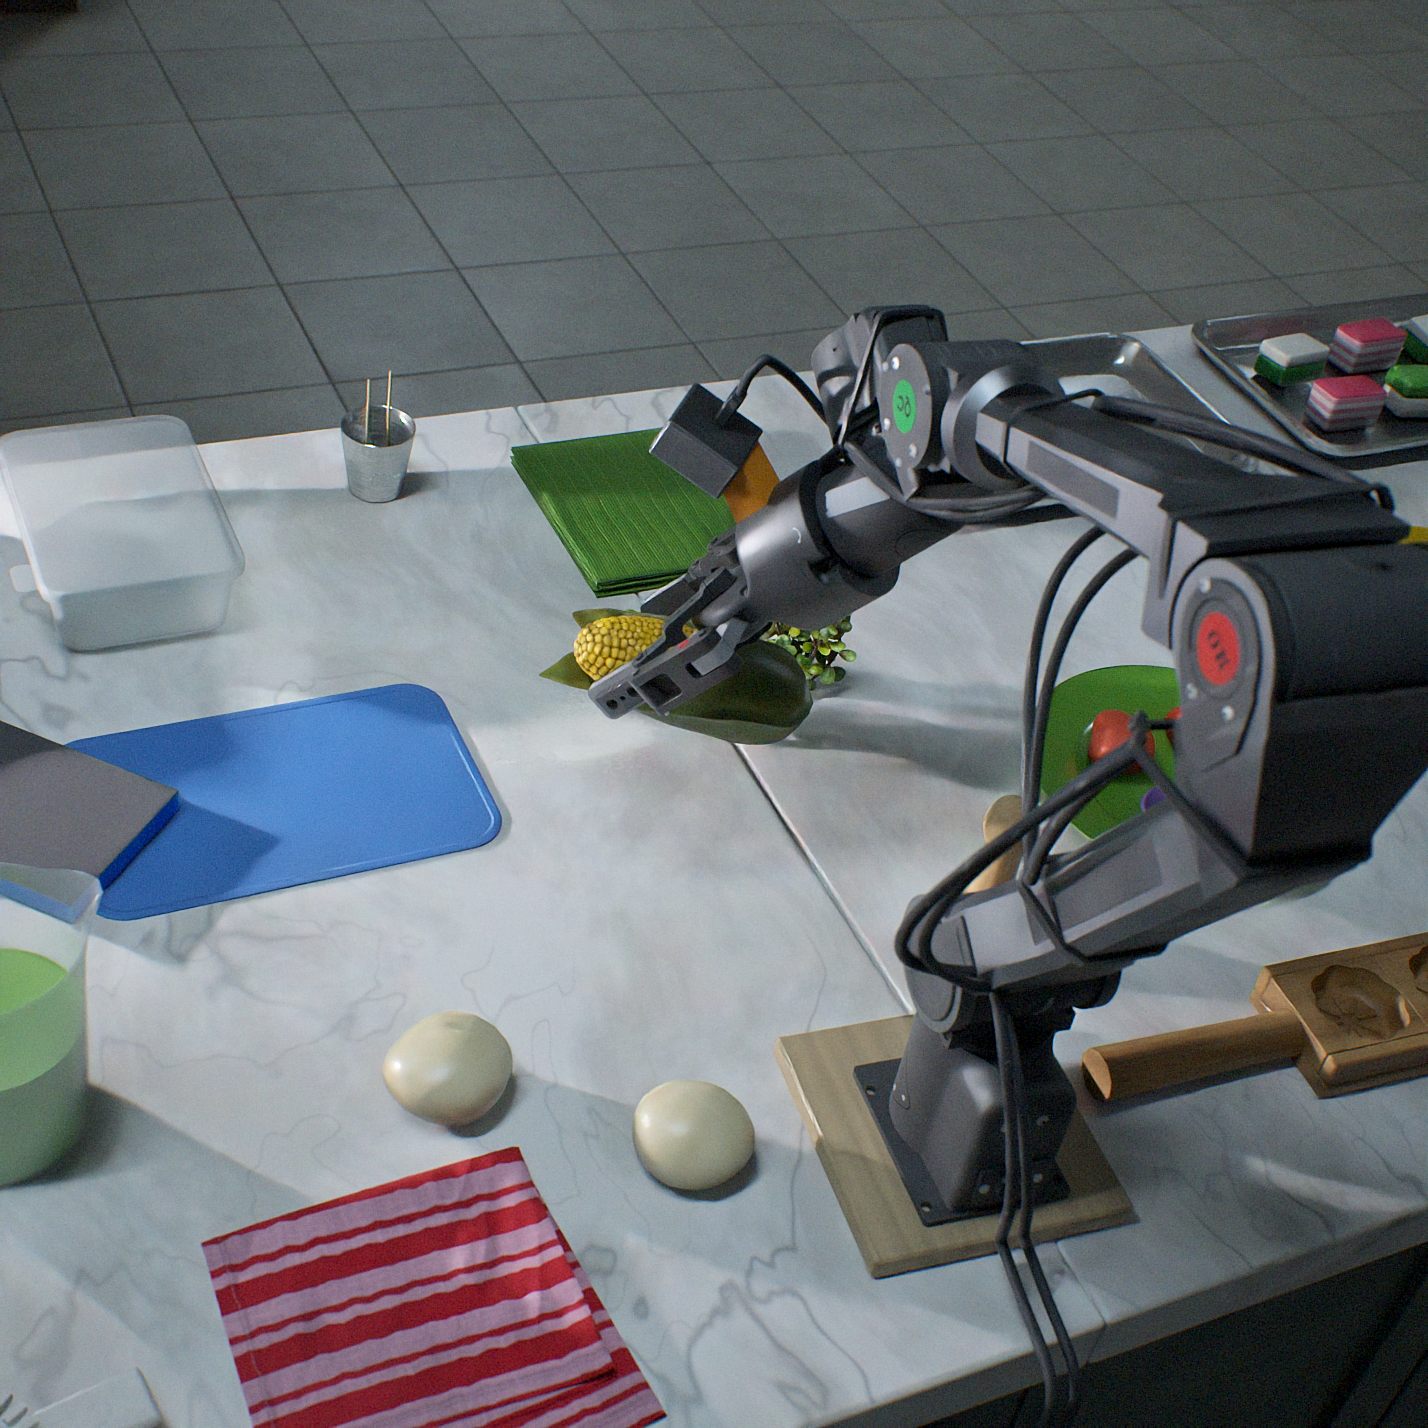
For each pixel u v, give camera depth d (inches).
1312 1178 39.42
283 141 140.30
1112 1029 41.73
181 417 112.67
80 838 41.11
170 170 134.80
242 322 121.26
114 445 109.74
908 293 135.58
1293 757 25.13
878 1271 36.10
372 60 152.61
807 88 159.68
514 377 120.65
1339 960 42.64
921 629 51.44
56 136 136.32
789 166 148.25
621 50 160.46
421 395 117.75
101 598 47.98
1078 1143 38.60
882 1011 41.25
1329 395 61.14
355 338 121.61
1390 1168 39.89
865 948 42.70
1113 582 54.23
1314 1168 39.62
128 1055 37.84
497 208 136.96
